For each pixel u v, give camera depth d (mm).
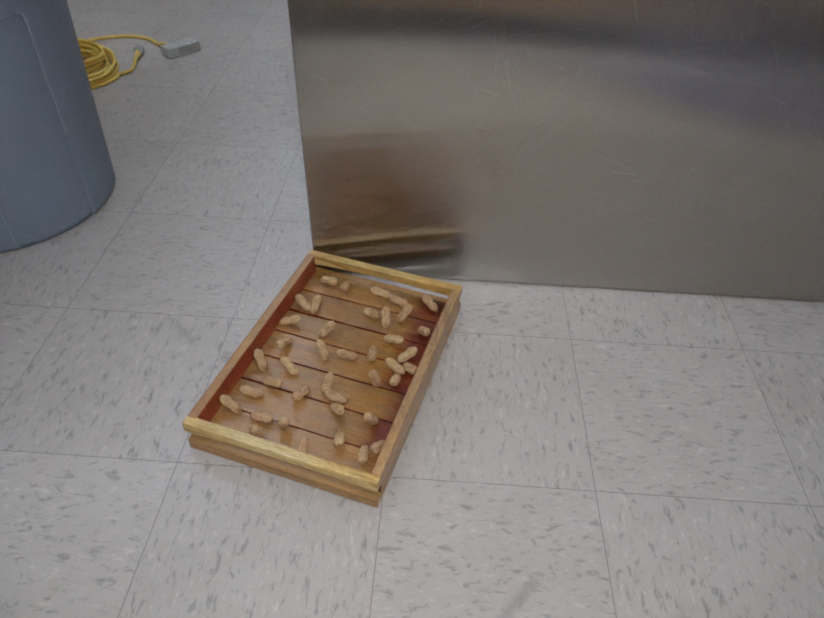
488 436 986
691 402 1045
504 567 836
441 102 1002
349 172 1099
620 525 884
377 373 1001
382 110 1017
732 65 935
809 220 1107
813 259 1163
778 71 937
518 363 1098
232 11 2299
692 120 997
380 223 1168
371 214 1156
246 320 1157
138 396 1025
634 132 1016
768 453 976
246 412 983
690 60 934
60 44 1180
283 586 811
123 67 1930
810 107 971
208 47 2057
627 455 967
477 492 915
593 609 800
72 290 1203
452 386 1057
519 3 895
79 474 920
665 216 1120
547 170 1072
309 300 1166
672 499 915
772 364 1111
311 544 852
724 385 1073
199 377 1057
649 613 798
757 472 951
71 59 1222
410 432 988
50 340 1109
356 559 839
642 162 1051
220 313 1168
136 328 1135
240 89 1841
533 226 1152
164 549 842
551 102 991
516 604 802
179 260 1275
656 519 892
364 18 922
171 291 1208
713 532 880
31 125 1174
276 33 2158
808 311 1213
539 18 907
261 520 875
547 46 933
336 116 1029
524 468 946
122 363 1075
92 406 1008
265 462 918
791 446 987
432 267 1232
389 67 969
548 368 1091
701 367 1102
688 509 904
